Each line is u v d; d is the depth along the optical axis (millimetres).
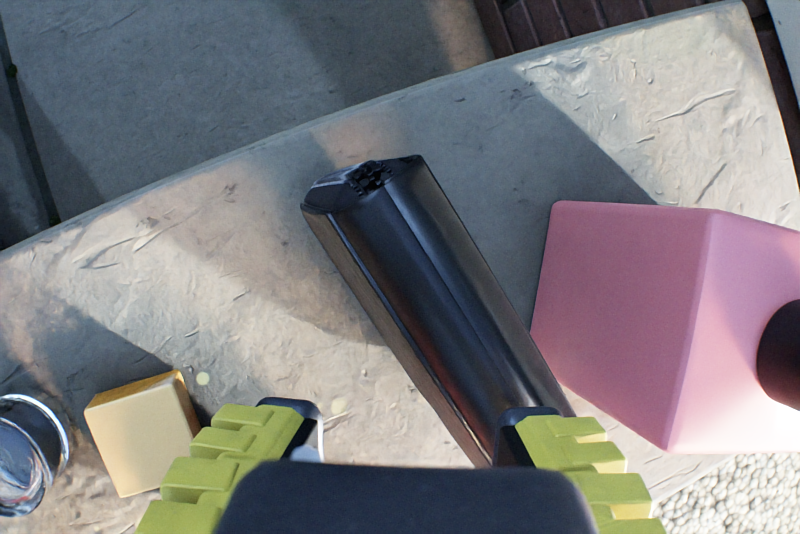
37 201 766
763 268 189
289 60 811
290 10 803
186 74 788
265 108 813
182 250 279
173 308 281
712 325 190
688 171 322
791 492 946
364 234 136
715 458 348
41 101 752
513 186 305
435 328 140
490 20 815
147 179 794
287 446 117
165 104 787
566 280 280
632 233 232
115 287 275
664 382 199
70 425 273
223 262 283
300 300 292
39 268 267
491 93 297
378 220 135
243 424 121
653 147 317
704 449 196
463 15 847
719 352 190
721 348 190
